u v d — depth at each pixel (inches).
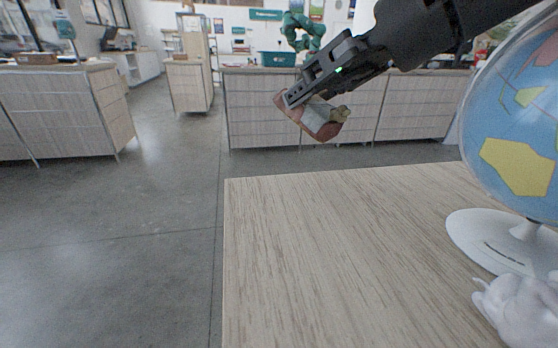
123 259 55.31
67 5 187.76
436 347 6.99
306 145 121.85
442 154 116.17
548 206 7.09
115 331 41.59
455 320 7.71
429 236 11.14
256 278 8.89
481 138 8.11
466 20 7.18
